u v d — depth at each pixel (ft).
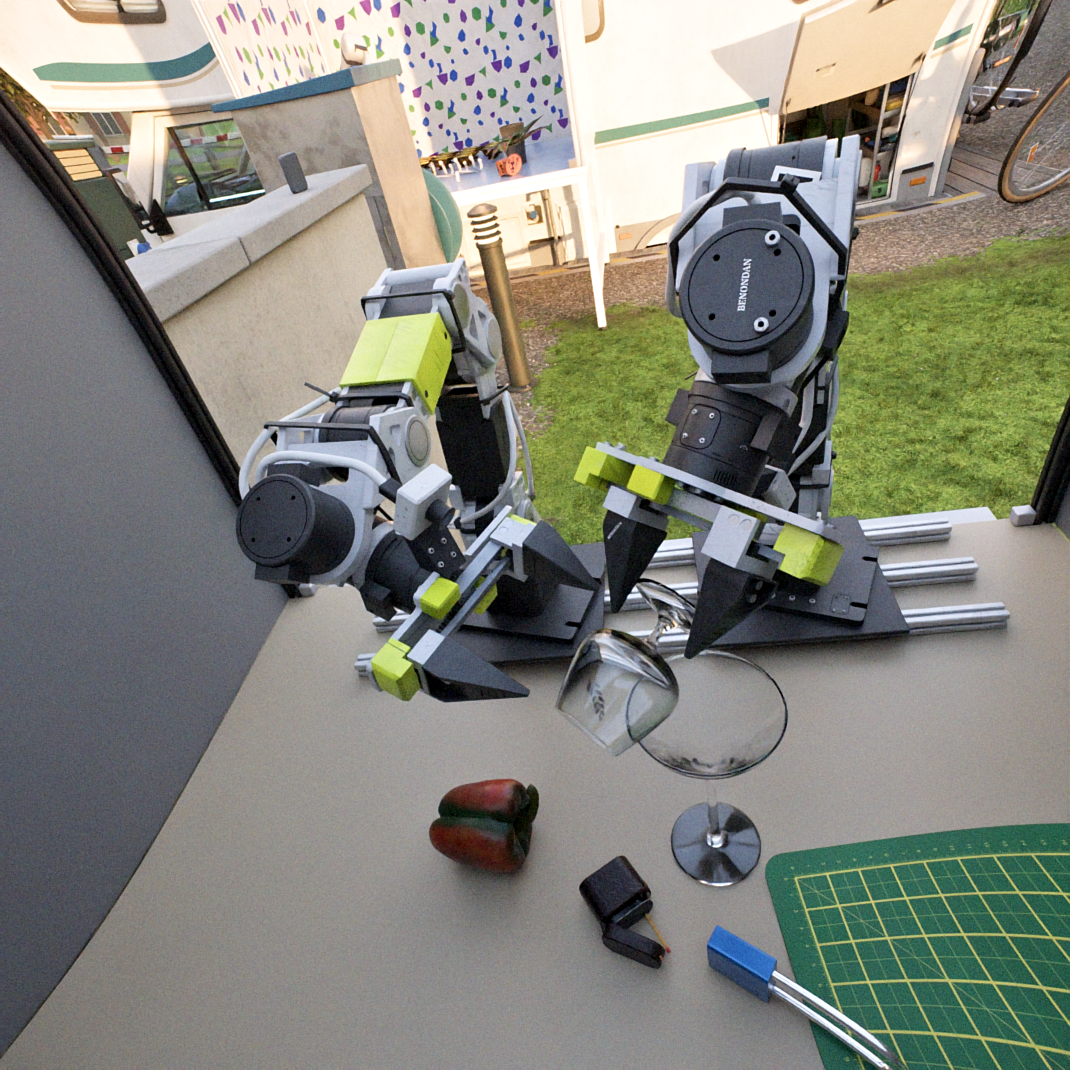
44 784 1.942
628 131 14.611
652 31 13.576
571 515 7.854
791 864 1.810
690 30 13.525
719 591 1.176
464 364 2.042
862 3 12.002
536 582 2.541
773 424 1.134
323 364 4.388
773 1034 1.540
